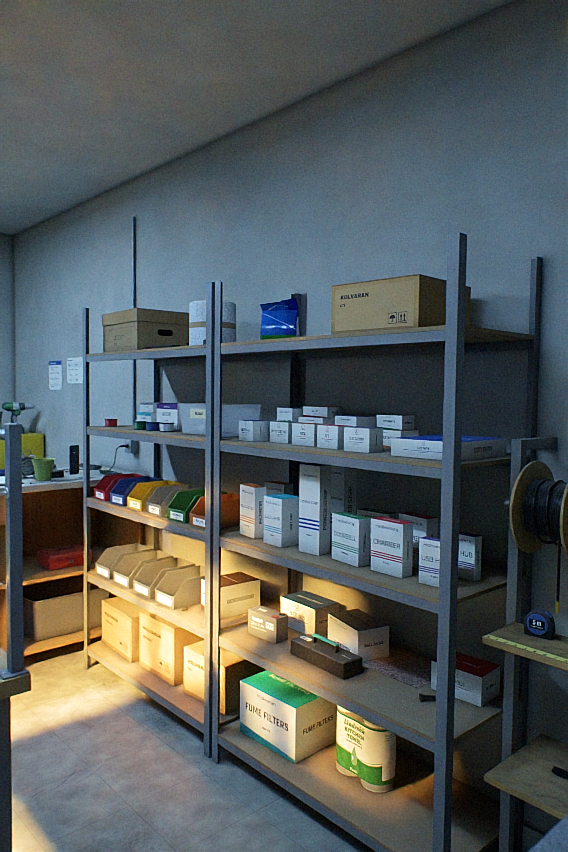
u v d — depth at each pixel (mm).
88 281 4144
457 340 1657
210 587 2491
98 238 4027
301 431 2237
